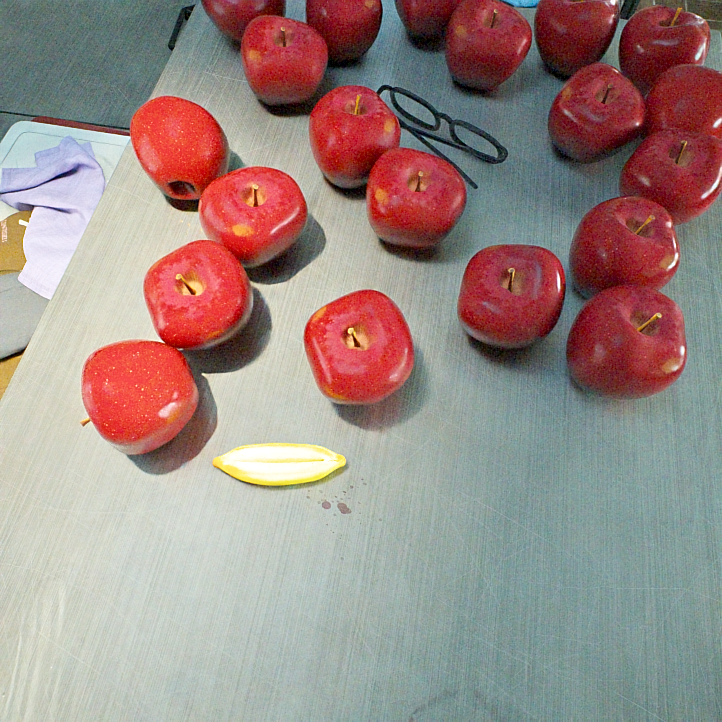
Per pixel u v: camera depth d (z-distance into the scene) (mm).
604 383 387
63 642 358
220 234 429
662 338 379
